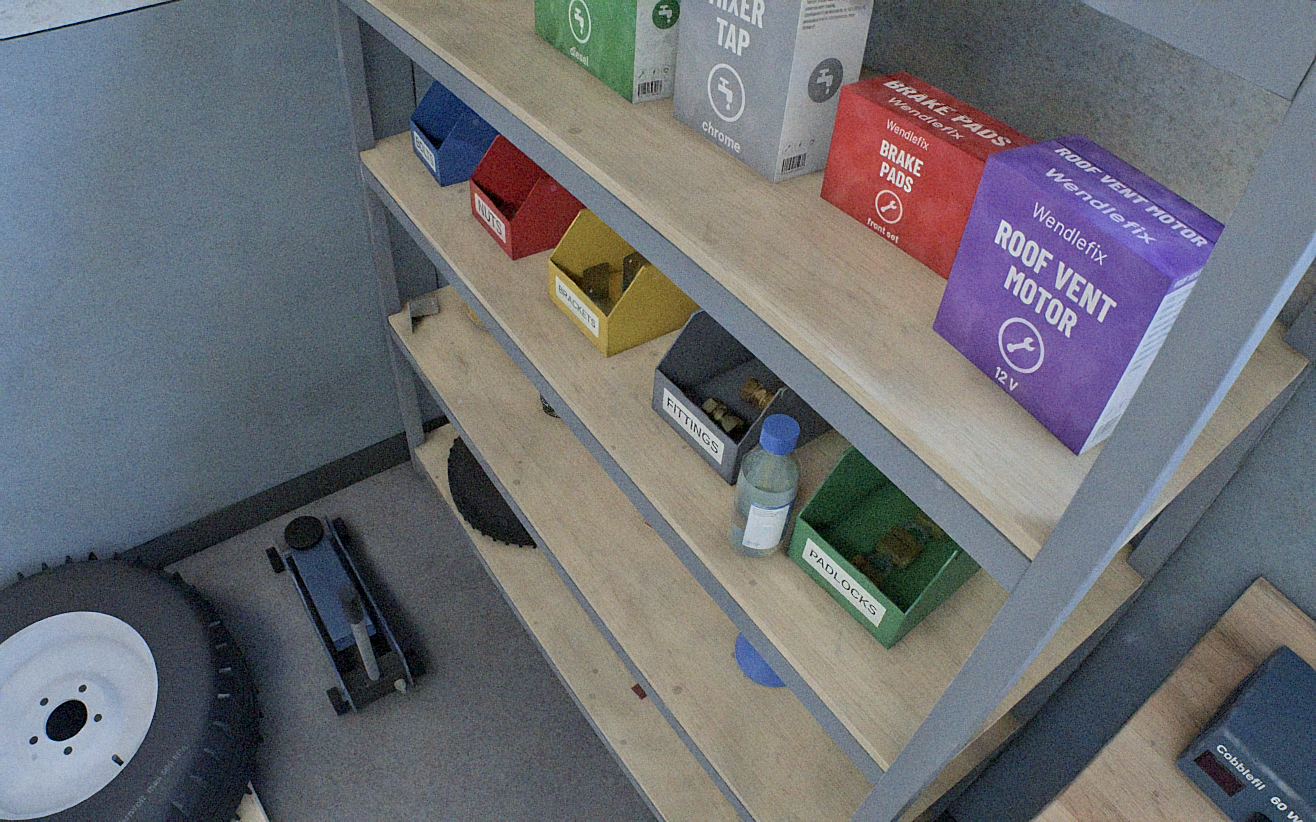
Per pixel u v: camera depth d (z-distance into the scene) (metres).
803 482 0.967
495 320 1.159
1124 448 0.407
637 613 1.274
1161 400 0.378
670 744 1.540
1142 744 0.749
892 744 0.749
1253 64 0.283
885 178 0.680
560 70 0.919
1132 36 0.704
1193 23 0.296
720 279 0.671
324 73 1.391
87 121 1.191
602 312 1.055
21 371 1.370
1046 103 0.816
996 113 0.875
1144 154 0.745
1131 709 1.017
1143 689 0.988
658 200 0.729
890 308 0.642
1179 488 0.529
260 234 1.517
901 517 0.934
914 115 0.643
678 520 0.920
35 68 1.097
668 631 1.256
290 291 1.637
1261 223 0.304
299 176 1.491
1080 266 0.489
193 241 1.440
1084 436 0.532
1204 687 0.793
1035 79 0.814
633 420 1.020
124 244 1.358
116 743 1.372
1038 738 1.198
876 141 0.670
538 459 1.476
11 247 1.232
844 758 1.125
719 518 0.925
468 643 1.794
